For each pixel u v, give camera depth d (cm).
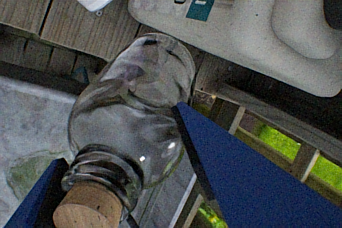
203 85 49.4
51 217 6.6
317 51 20.2
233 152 5.1
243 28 19.9
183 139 6.7
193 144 6.0
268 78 57.0
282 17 18.7
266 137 201.7
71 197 6.2
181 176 59.9
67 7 34.2
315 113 55.2
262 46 20.5
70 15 34.7
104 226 6.2
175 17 26.7
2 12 30.5
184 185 58.6
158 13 29.4
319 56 20.9
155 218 63.7
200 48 42.2
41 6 32.6
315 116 55.1
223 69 50.3
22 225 5.8
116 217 6.4
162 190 63.9
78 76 93.9
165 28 30.8
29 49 82.8
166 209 61.4
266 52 21.2
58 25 34.5
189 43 41.0
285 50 21.7
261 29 19.8
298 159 102.4
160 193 64.2
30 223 6.0
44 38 34.2
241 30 20.0
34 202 6.6
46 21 33.6
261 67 26.6
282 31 19.1
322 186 96.2
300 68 23.7
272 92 59.1
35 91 36.3
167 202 61.6
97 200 6.2
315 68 24.5
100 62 95.8
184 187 58.4
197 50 46.1
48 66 87.7
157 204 64.2
